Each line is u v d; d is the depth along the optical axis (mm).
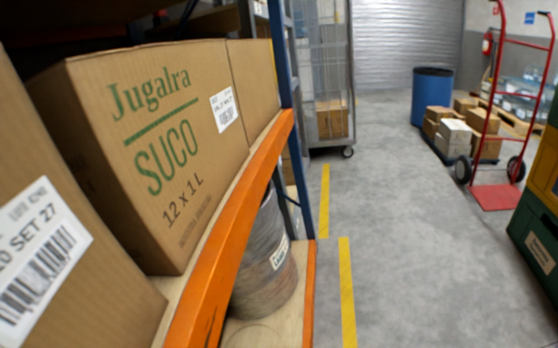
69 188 99
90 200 147
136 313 149
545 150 819
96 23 336
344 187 1546
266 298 743
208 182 289
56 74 83
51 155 84
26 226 69
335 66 3906
